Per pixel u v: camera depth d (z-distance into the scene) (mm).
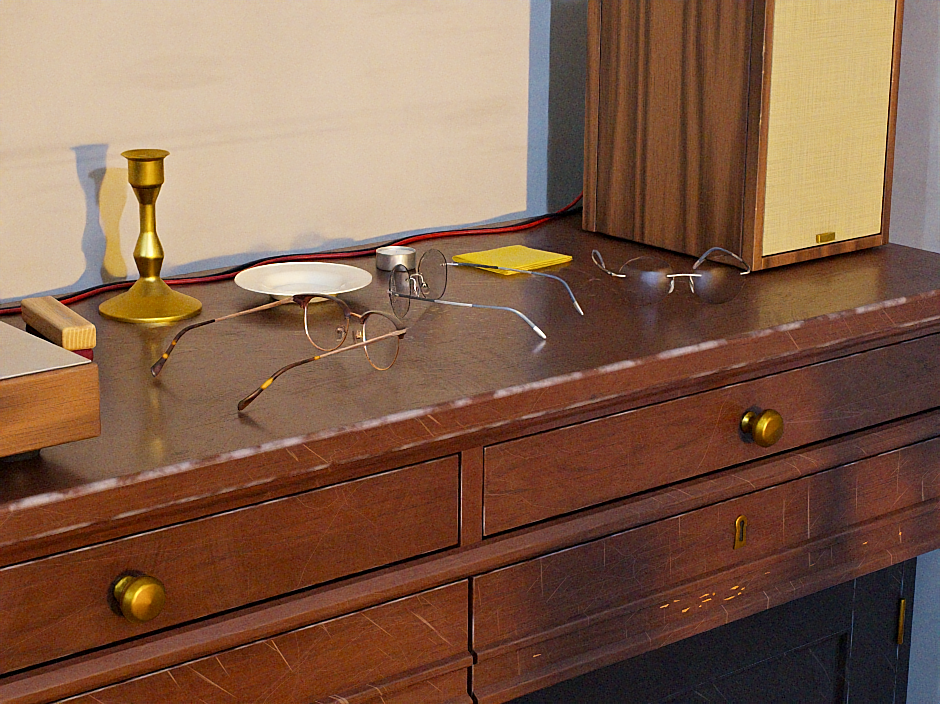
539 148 2206
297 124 1996
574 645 1718
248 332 1717
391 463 1536
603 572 1722
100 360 1630
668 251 2030
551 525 1662
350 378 1588
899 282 1913
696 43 1942
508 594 1655
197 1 1894
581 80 2224
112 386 1560
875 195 2028
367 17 2022
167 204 1921
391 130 2072
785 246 1957
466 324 1749
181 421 1477
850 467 1908
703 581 1799
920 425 1948
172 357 1640
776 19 1881
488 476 1614
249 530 1473
